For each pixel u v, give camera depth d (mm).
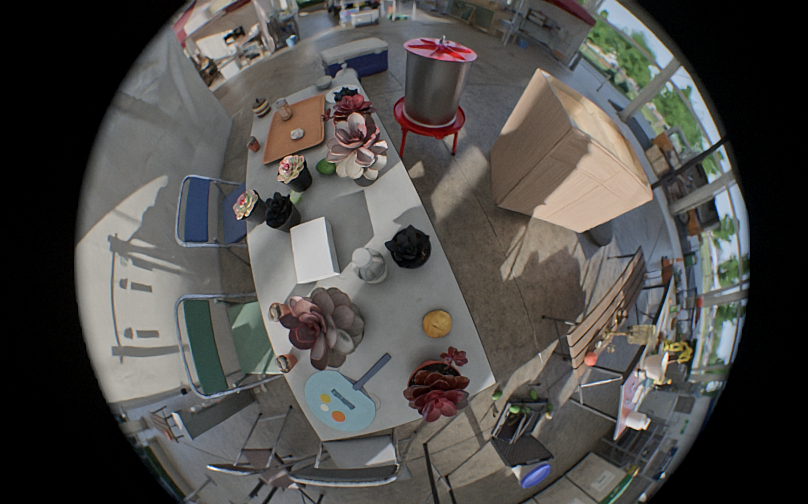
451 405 333
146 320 283
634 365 497
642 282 908
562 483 672
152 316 338
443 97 826
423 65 645
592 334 796
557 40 2102
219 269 1105
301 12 3043
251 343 663
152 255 420
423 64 639
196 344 406
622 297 860
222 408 589
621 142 692
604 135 639
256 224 512
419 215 558
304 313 280
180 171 682
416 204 565
